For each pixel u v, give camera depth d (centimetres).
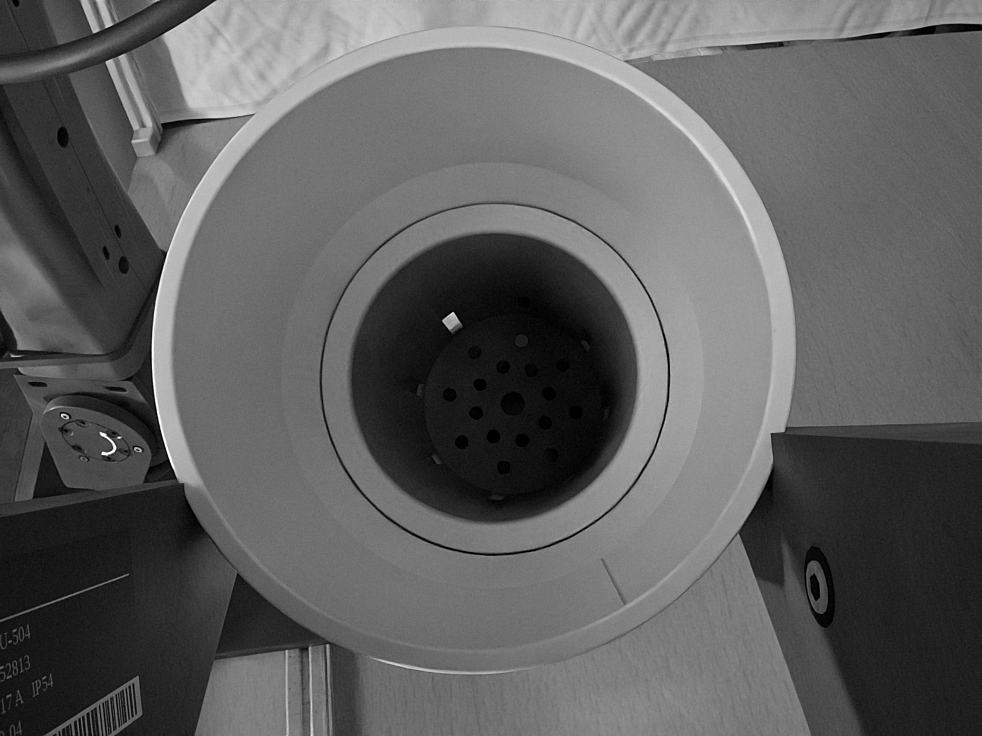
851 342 54.6
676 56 224.9
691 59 77.8
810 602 8.7
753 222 10.0
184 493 10.0
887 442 6.6
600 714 40.3
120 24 13.4
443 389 24.8
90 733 7.1
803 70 75.9
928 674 6.1
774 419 9.8
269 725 40.8
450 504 16.9
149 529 8.9
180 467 10.1
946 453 5.6
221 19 68.8
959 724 5.6
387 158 13.5
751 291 10.7
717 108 72.4
